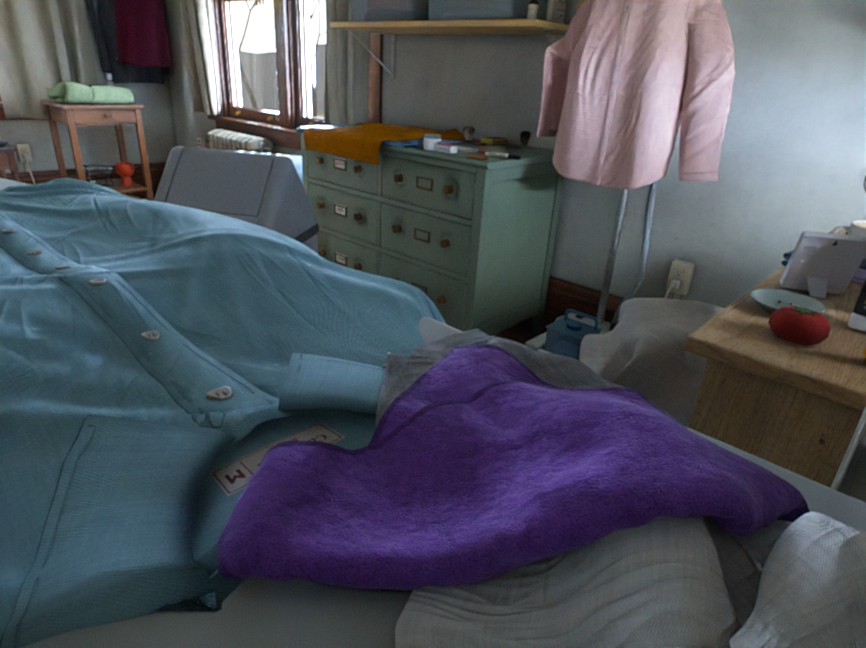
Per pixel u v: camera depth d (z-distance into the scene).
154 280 0.428
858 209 1.707
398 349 0.386
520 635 0.193
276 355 0.365
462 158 1.971
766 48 1.758
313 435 0.295
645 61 1.680
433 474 0.257
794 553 0.176
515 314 2.381
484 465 0.250
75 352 0.337
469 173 1.984
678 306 1.687
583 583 0.195
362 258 2.518
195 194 1.486
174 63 4.344
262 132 3.742
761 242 1.909
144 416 0.289
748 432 0.792
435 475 0.256
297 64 3.384
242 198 1.468
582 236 2.361
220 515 0.241
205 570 0.209
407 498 0.250
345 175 2.447
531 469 0.238
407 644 0.189
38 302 0.380
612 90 1.771
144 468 0.252
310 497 0.236
